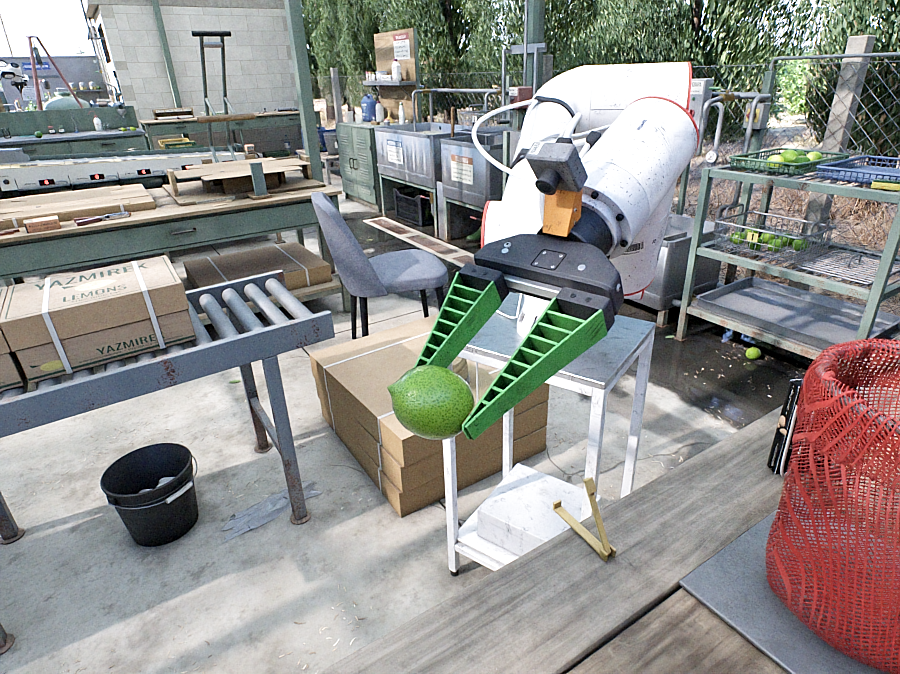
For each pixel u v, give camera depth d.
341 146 6.256
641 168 0.450
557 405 2.430
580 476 2.004
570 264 0.413
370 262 2.772
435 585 1.599
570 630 0.555
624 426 2.273
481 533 1.555
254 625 1.500
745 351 2.825
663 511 0.698
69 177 4.321
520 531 1.458
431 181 4.738
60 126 6.178
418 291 3.742
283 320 1.639
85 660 1.424
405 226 5.321
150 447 1.859
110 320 1.413
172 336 1.514
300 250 3.645
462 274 0.459
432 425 0.353
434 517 1.843
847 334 2.509
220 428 2.351
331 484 2.007
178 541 1.782
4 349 1.311
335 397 2.126
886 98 4.809
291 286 3.272
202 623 1.511
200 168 3.196
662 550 0.642
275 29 8.519
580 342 0.382
